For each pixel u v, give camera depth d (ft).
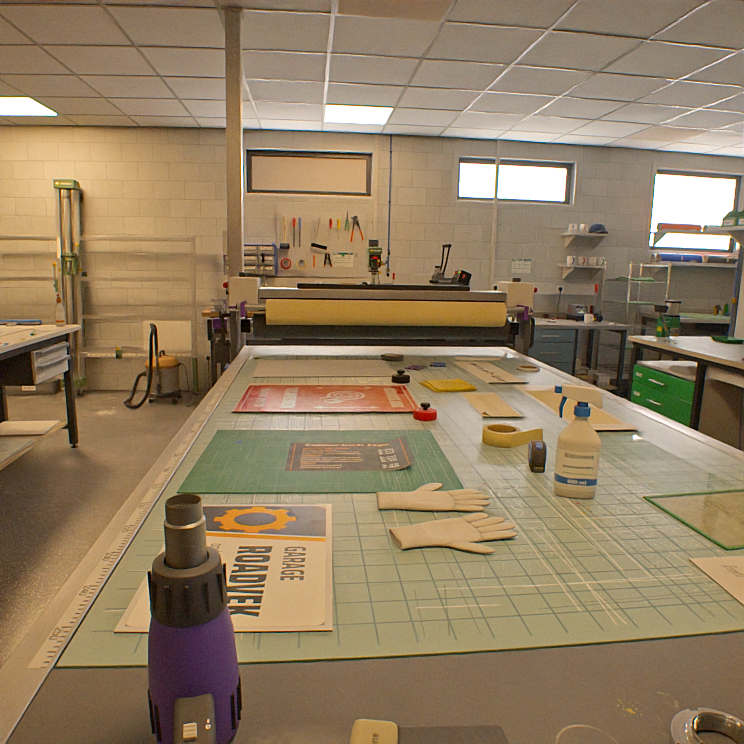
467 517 3.467
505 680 2.129
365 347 10.646
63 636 2.306
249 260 18.794
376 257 18.146
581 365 20.718
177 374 18.261
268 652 2.266
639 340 13.570
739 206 21.097
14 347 10.311
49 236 18.262
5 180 18.155
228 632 1.745
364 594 2.694
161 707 1.684
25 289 18.878
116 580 2.745
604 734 1.866
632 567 2.962
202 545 1.692
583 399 3.779
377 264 18.168
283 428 5.376
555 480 3.913
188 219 18.996
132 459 12.982
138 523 3.360
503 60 11.821
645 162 20.163
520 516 3.573
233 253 10.287
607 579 2.846
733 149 19.275
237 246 10.271
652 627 2.451
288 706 1.981
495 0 9.058
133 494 3.776
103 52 11.587
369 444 4.919
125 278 18.676
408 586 2.769
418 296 9.977
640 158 20.118
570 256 19.937
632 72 12.177
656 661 2.230
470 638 2.379
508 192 20.294
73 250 18.044
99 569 2.836
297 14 9.780
